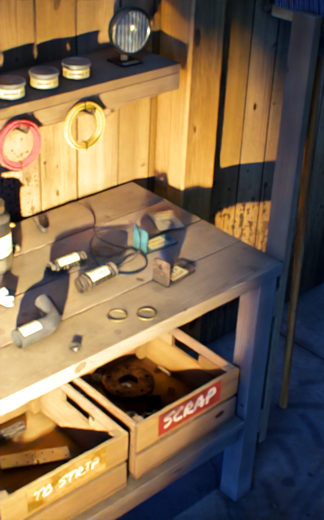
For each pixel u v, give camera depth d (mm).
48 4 2344
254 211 3368
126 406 2641
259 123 3168
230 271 2357
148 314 2168
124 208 2647
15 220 2572
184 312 2188
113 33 2337
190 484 2858
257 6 2907
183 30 2572
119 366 2768
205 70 2653
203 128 2755
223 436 2569
